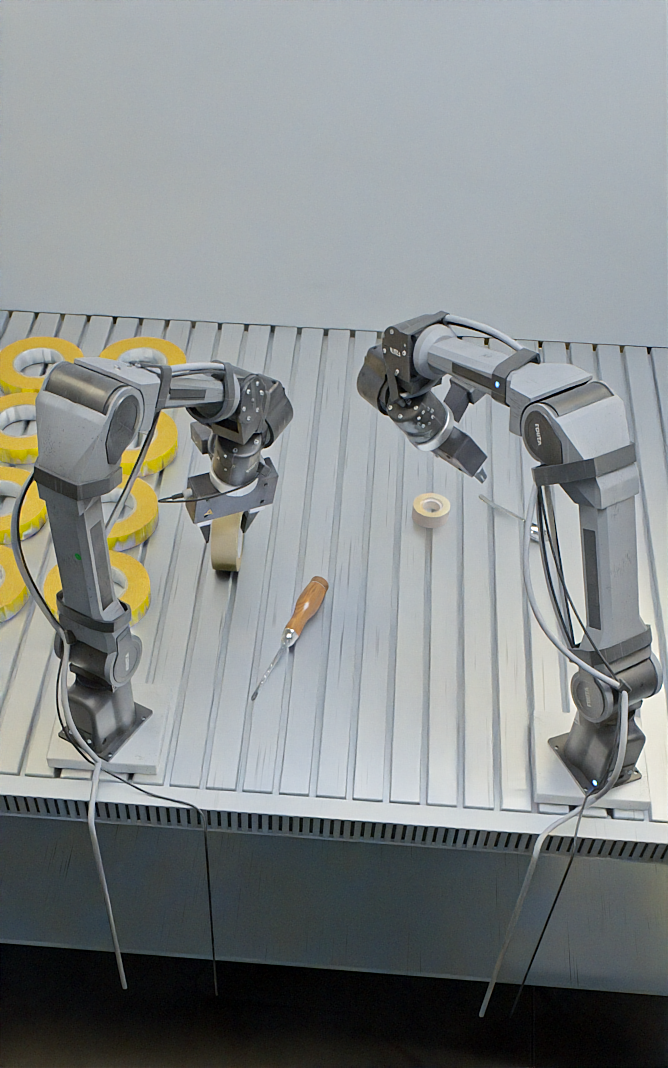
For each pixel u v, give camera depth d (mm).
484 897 1904
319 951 1846
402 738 1441
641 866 1941
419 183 1729
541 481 1187
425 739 1456
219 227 1808
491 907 1894
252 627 1545
